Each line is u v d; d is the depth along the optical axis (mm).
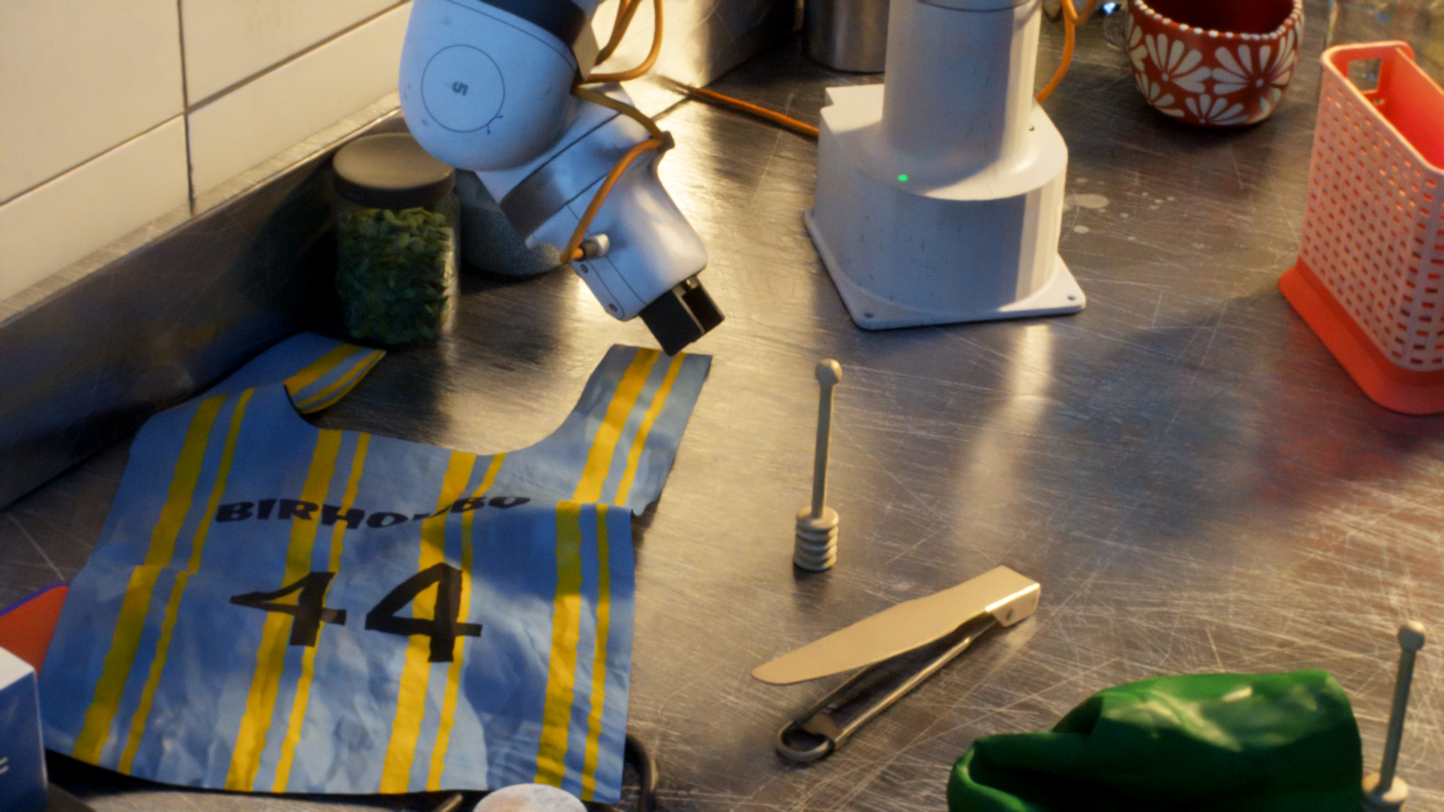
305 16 1556
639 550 1452
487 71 1292
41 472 1473
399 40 1629
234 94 1530
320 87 1586
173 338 1522
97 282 1460
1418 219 1535
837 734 1328
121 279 1474
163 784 1294
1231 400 1586
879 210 1623
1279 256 1718
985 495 1503
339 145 1583
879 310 1639
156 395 1526
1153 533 1480
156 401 1528
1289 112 1872
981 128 1605
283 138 1574
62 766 1302
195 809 1281
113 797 1286
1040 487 1511
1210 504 1504
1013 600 1401
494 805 1015
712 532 1467
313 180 1574
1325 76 1618
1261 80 1815
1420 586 1451
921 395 1579
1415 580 1455
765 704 1356
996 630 1409
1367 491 1519
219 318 1548
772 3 1903
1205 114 1831
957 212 1606
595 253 1329
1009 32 1580
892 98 1620
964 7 1567
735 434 1541
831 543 1439
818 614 1414
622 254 1342
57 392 1463
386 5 1609
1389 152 1556
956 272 1625
